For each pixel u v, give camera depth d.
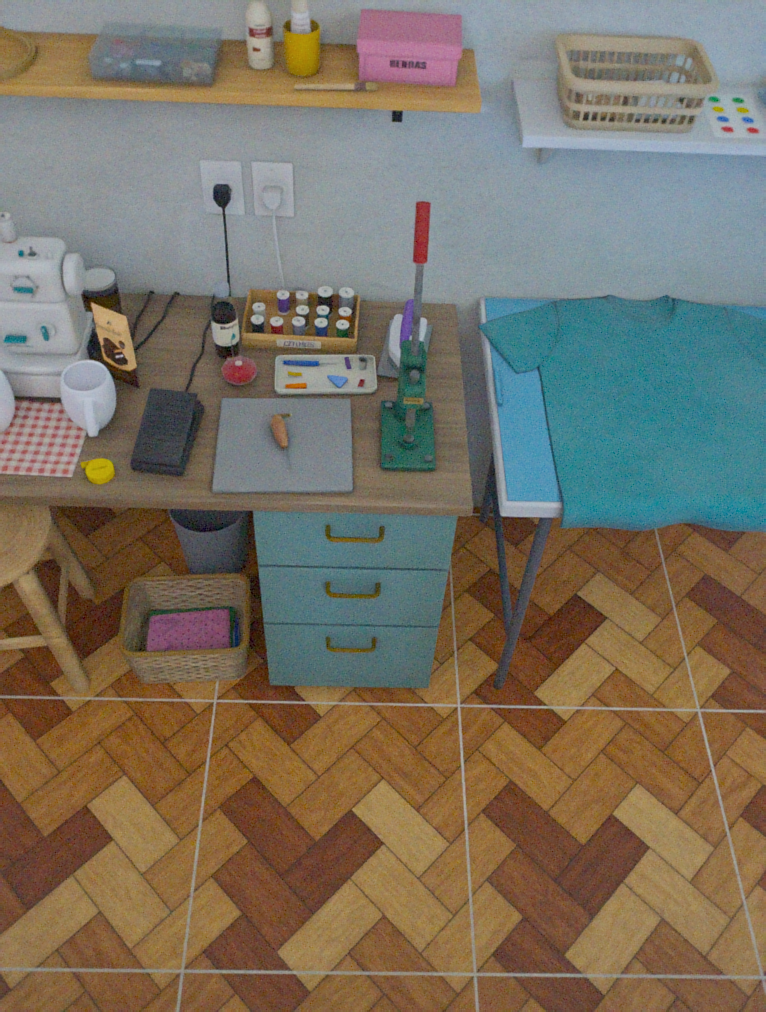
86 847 1.989
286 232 1.937
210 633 2.265
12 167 1.823
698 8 1.593
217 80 1.536
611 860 2.015
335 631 1.996
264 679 2.258
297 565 1.811
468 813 2.068
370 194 1.868
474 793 2.098
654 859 2.020
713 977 1.875
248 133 1.769
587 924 1.929
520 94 1.648
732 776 2.147
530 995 1.841
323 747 2.153
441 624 2.377
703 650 2.358
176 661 2.146
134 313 1.951
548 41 1.636
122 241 1.954
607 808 2.088
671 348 1.949
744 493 1.690
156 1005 1.804
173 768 2.107
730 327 2.000
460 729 2.195
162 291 2.053
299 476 1.669
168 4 1.589
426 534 1.734
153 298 1.984
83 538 2.504
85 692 2.215
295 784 2.095
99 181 1.847
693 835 2.056
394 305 2.001
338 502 1.649
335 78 1.556
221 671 2.217
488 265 1.999
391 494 1.665
